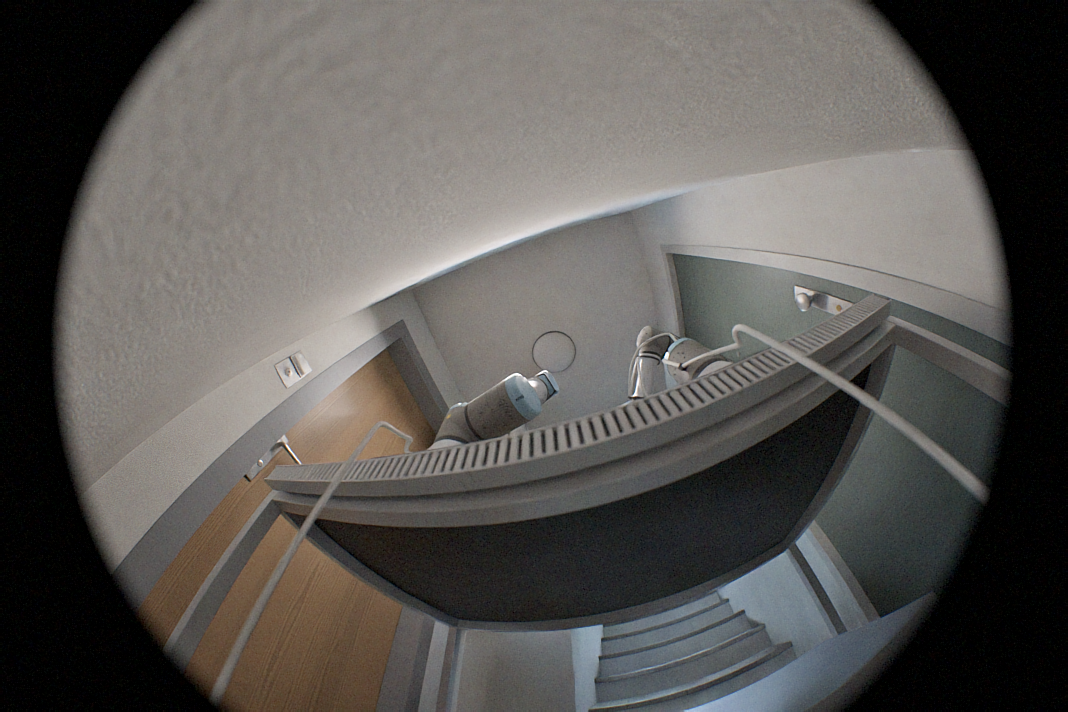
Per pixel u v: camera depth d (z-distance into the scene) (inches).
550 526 11.92
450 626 22.27
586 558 13.67
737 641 22.07
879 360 7.77
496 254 67.93
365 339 46.44
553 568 14.26
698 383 9.62
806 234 16.23
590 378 81.25
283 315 10.04
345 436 39.48
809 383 7.80
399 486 9.86
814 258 16.10
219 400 15.12
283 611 11.89
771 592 23.65
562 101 3.43
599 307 73.05
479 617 22.07
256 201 2.09
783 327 25.43
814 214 14.12
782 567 22.69
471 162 5.17
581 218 41.50
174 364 3.49
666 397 9.52
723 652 21.68
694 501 11.62
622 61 2.30
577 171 9.12
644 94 3.42
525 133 4.49
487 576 15.11
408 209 6.59
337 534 14.46
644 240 62.60
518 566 14.12
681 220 41.54
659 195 31.84
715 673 17.58
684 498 11.42
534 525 11.87
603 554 13.52
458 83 2.22
